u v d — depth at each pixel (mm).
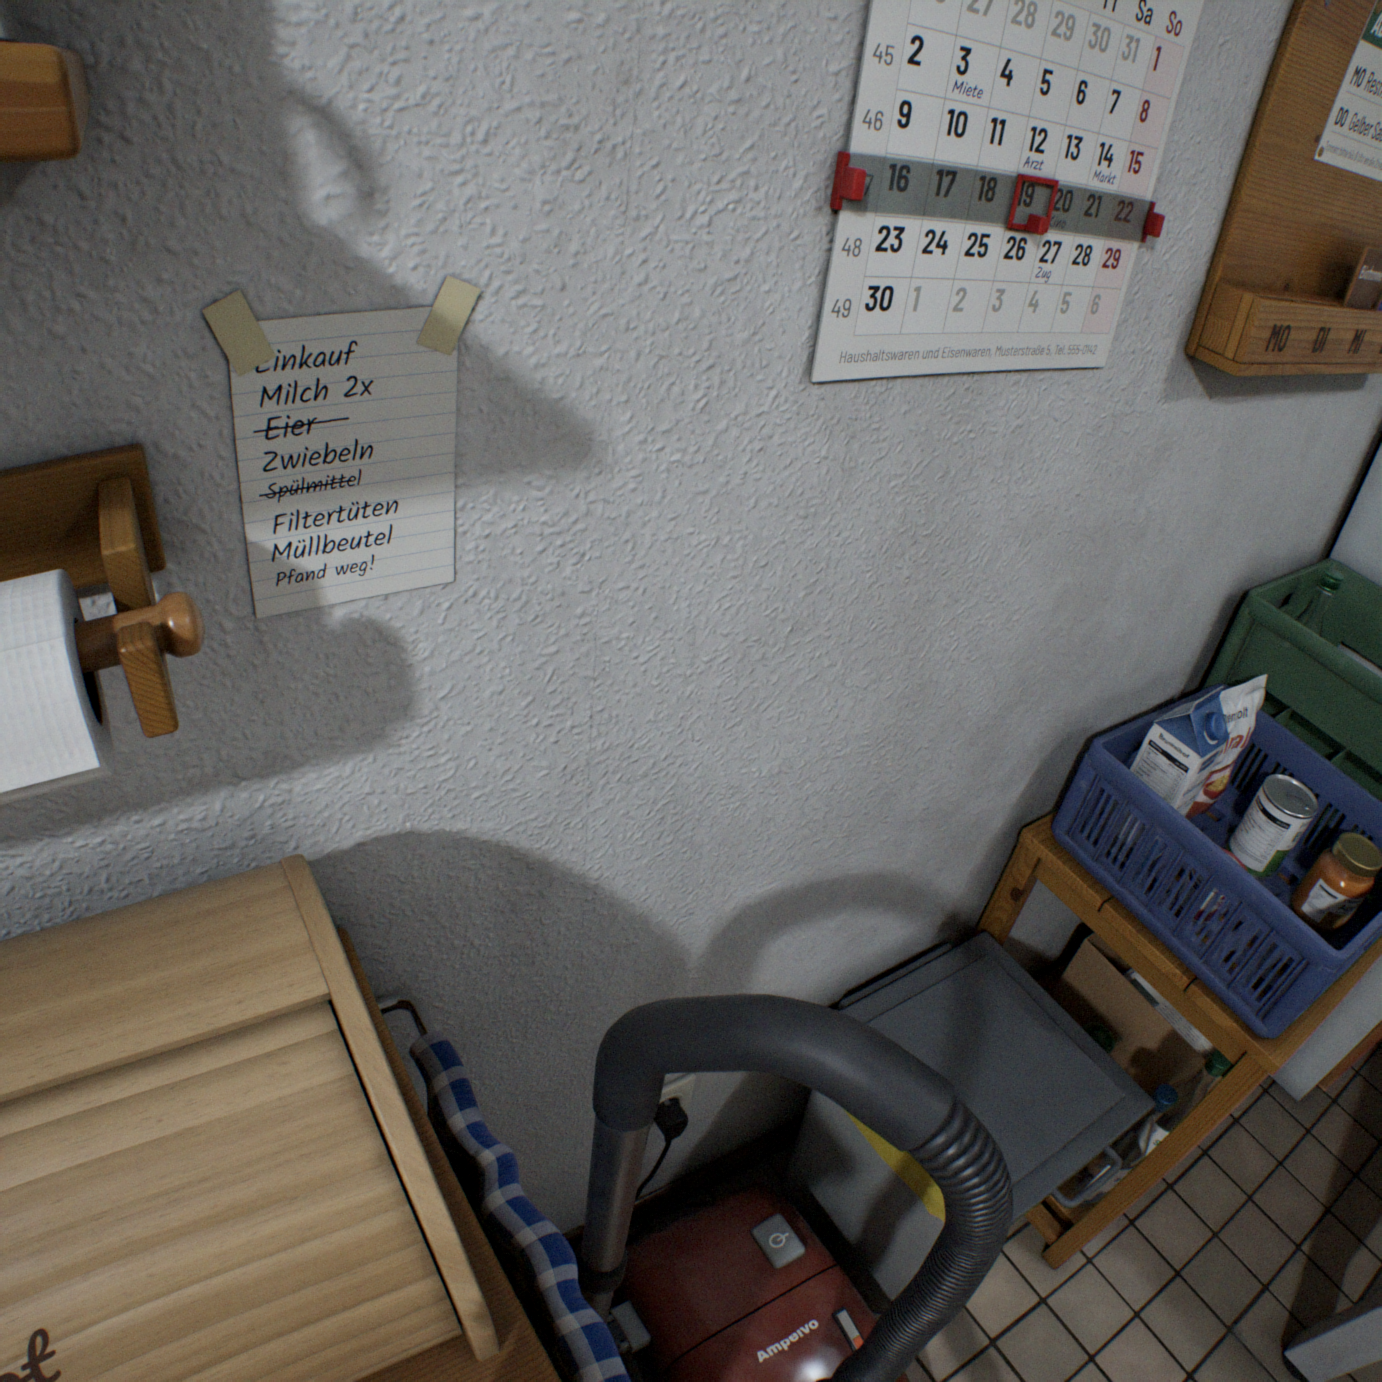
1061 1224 1239
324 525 429
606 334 453
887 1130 405
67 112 140
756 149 433
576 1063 860
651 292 452
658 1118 989
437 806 575
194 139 304
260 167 323
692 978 878
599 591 547
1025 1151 888
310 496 417
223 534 404
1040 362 632
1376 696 934
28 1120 292
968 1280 458
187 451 373
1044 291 592
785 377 528
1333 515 1178
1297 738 1022
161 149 299
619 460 502
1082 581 851
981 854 1090
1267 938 806
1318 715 1013
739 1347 897
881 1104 402
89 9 262
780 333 508
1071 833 1025
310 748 498
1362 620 1173
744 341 499
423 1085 748
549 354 443
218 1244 296
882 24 416
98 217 301
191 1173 302
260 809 502
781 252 477
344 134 333
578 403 468
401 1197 330
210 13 281
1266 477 970
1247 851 1005
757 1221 1029
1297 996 781
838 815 844
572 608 543
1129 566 889
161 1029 322
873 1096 403
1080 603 872
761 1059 421
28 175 279
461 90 346
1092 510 790
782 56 408
